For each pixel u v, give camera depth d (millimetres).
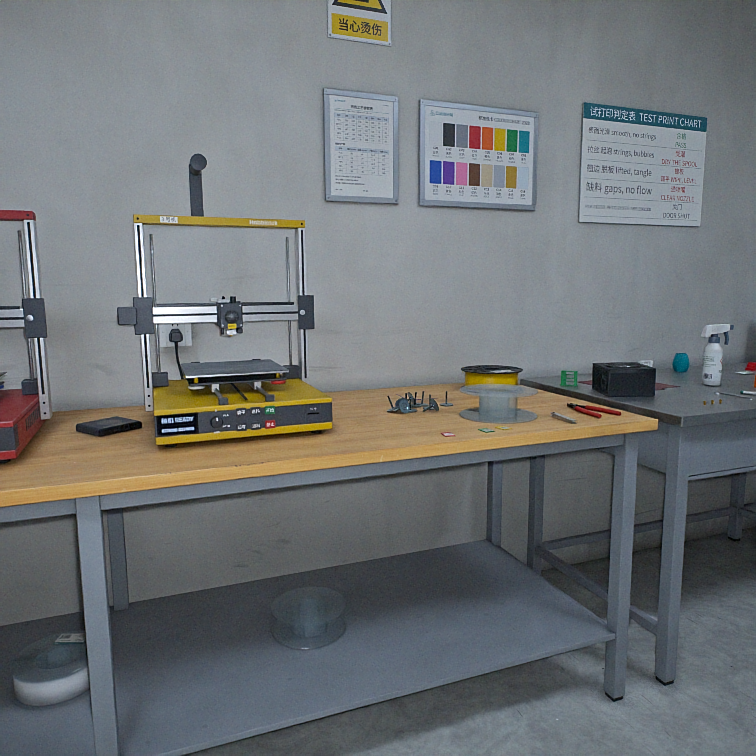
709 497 2652
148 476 1077
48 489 1021
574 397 1914
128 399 1741
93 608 1100
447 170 1998
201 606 1735
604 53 2170
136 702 1333
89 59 1599
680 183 2360
